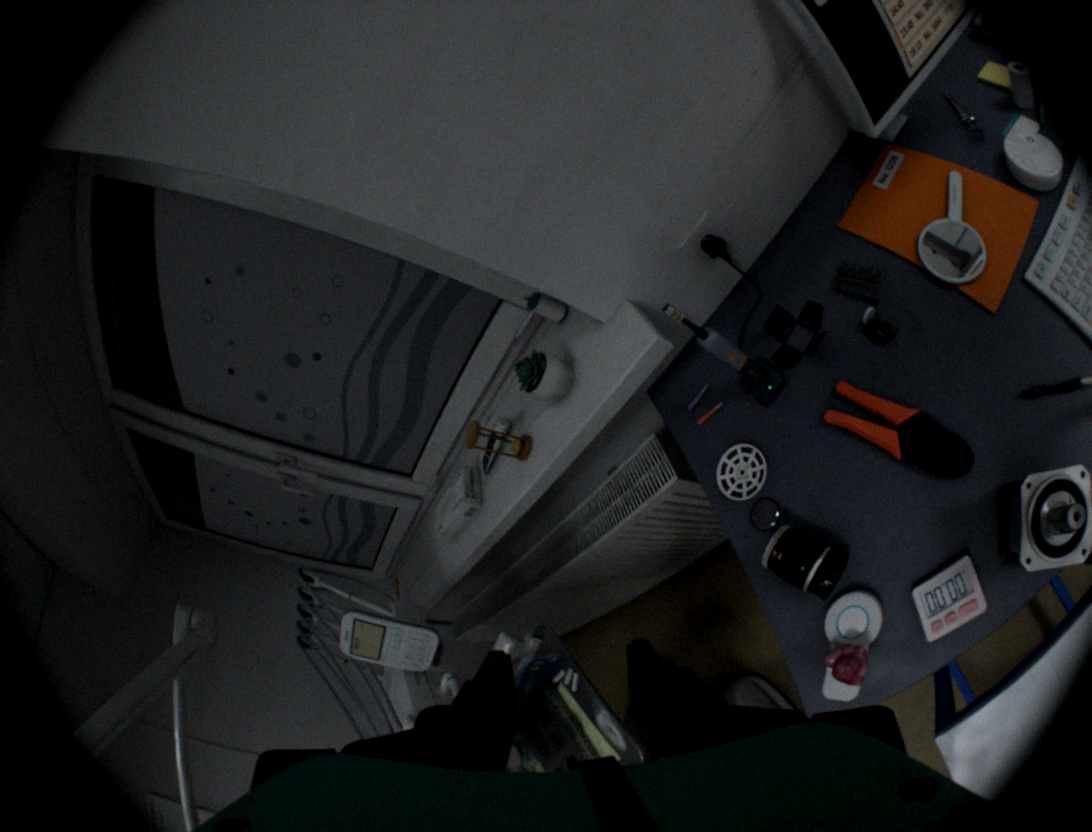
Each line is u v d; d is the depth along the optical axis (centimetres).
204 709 60.1
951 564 19.8
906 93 12.7
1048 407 11.7
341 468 99.6
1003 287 17.0
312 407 84.4
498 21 24.6
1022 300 14.7
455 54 27.0
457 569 89.8
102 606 49.1
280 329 66.8
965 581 17.2
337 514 119.5
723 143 40.7
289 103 24.5
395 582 138.7
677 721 5.4
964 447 21.6
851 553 32.6
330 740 87.5
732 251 55.3
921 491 26.5
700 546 109.5
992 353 19.5
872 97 14.5
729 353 43.2
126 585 62.3
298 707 90.7
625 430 83.5
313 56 21.1
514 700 9.6
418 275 69.0
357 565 151.6
